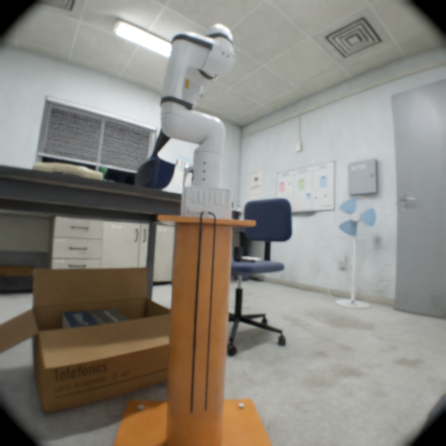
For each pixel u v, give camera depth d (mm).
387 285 2406
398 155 2263
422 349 1283
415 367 1077
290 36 2307
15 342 650
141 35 2275
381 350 1306
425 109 2066
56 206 1205
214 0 1943
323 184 3072
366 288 2571
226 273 610
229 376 1034
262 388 948
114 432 648
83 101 2846
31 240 2353
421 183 2086
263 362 1176
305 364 1161
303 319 1898
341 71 2754
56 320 955
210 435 562
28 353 1036
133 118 3233
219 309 589
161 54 2657
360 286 2624
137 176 875
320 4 1891
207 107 3816
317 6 1916
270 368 1117
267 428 716
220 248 595
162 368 951
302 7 1948
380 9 1816
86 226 2221
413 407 764
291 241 3395
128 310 1164
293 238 3373
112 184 752
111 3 1945
